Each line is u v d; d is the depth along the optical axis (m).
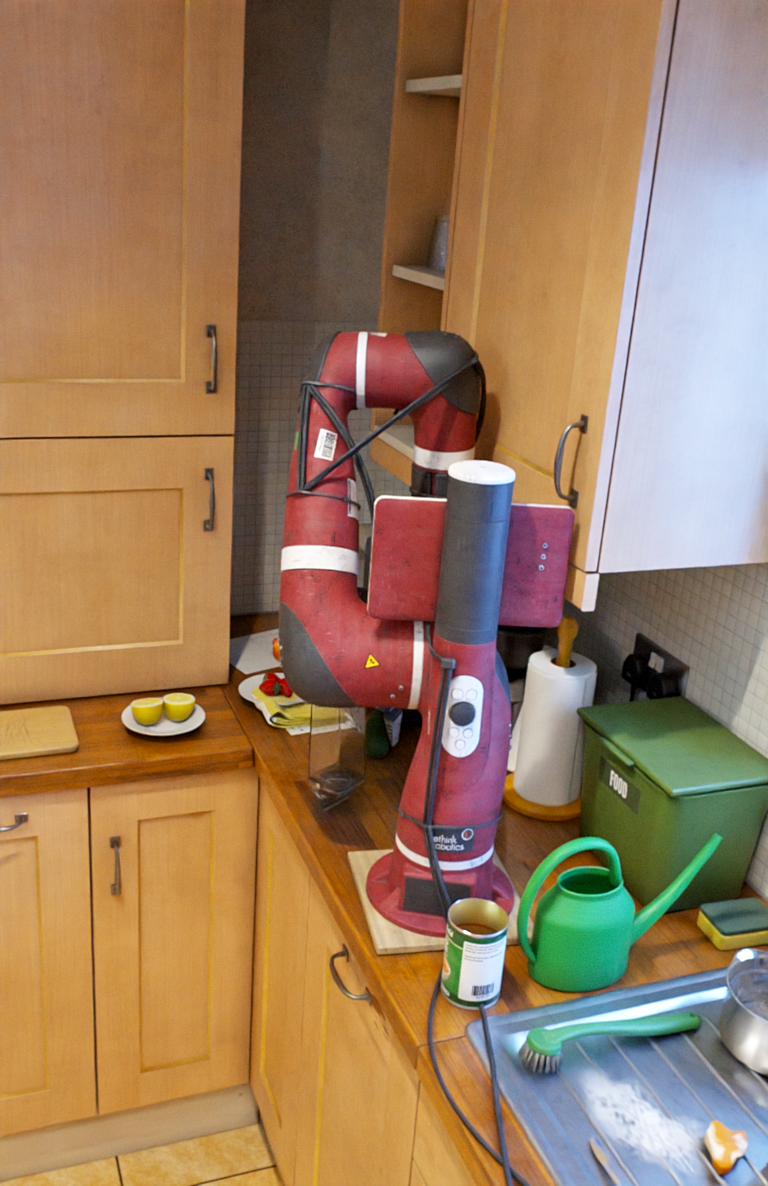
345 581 1.547
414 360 1.565
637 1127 1.263
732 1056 1.379
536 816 1.846
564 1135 1.241
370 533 2.532
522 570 1.471
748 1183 1.203
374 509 1.444
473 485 1.374
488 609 1.436
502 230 1.631
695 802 1.557
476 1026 1.385
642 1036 1.401
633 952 1.546
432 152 1.995
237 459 2.448
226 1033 2.229
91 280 1.885
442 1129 1.342
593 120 1.393
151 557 2.091
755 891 1.702
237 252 1.946
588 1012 1.425
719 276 1.383
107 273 1.890
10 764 1.893
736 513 1.521
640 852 1.631
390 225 2.014
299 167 2.282
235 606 2.569
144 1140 2.302
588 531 1.452
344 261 2.382
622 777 1.652
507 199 1.611
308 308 2.390
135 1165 2.274
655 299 1.363
